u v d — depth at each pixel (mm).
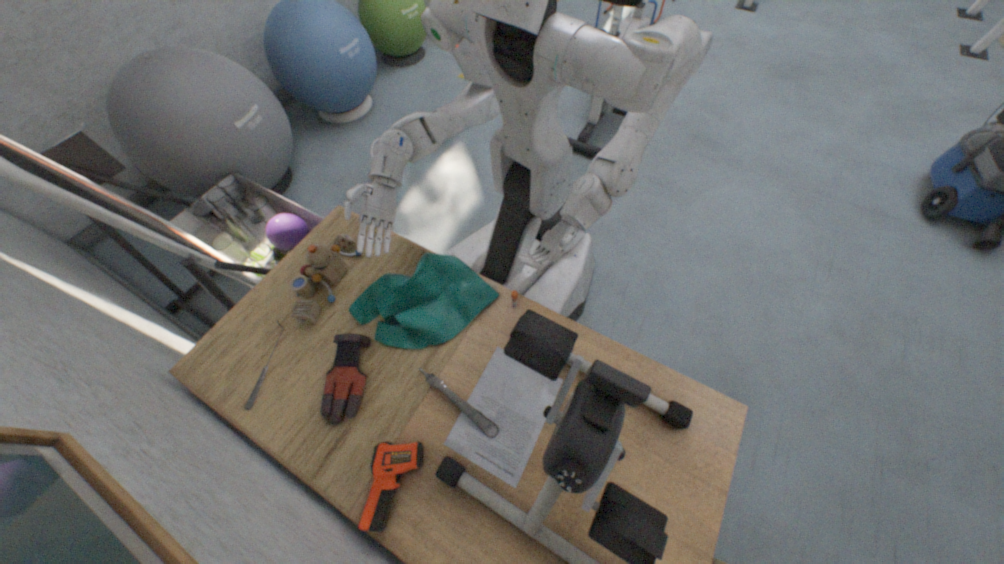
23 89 1587
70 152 1263
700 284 1779
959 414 1450
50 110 1680
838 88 2513
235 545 450
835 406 1479
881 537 1260
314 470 756
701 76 2631
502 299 946
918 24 2890
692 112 2432
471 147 2326
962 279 1749
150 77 1518
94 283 1416
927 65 2615
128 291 1730
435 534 697
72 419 487
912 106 2395
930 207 1919
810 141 2258
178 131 1559
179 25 1944
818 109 2408
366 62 2217
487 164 2244
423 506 720
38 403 474
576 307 1545
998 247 1833
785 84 2554
